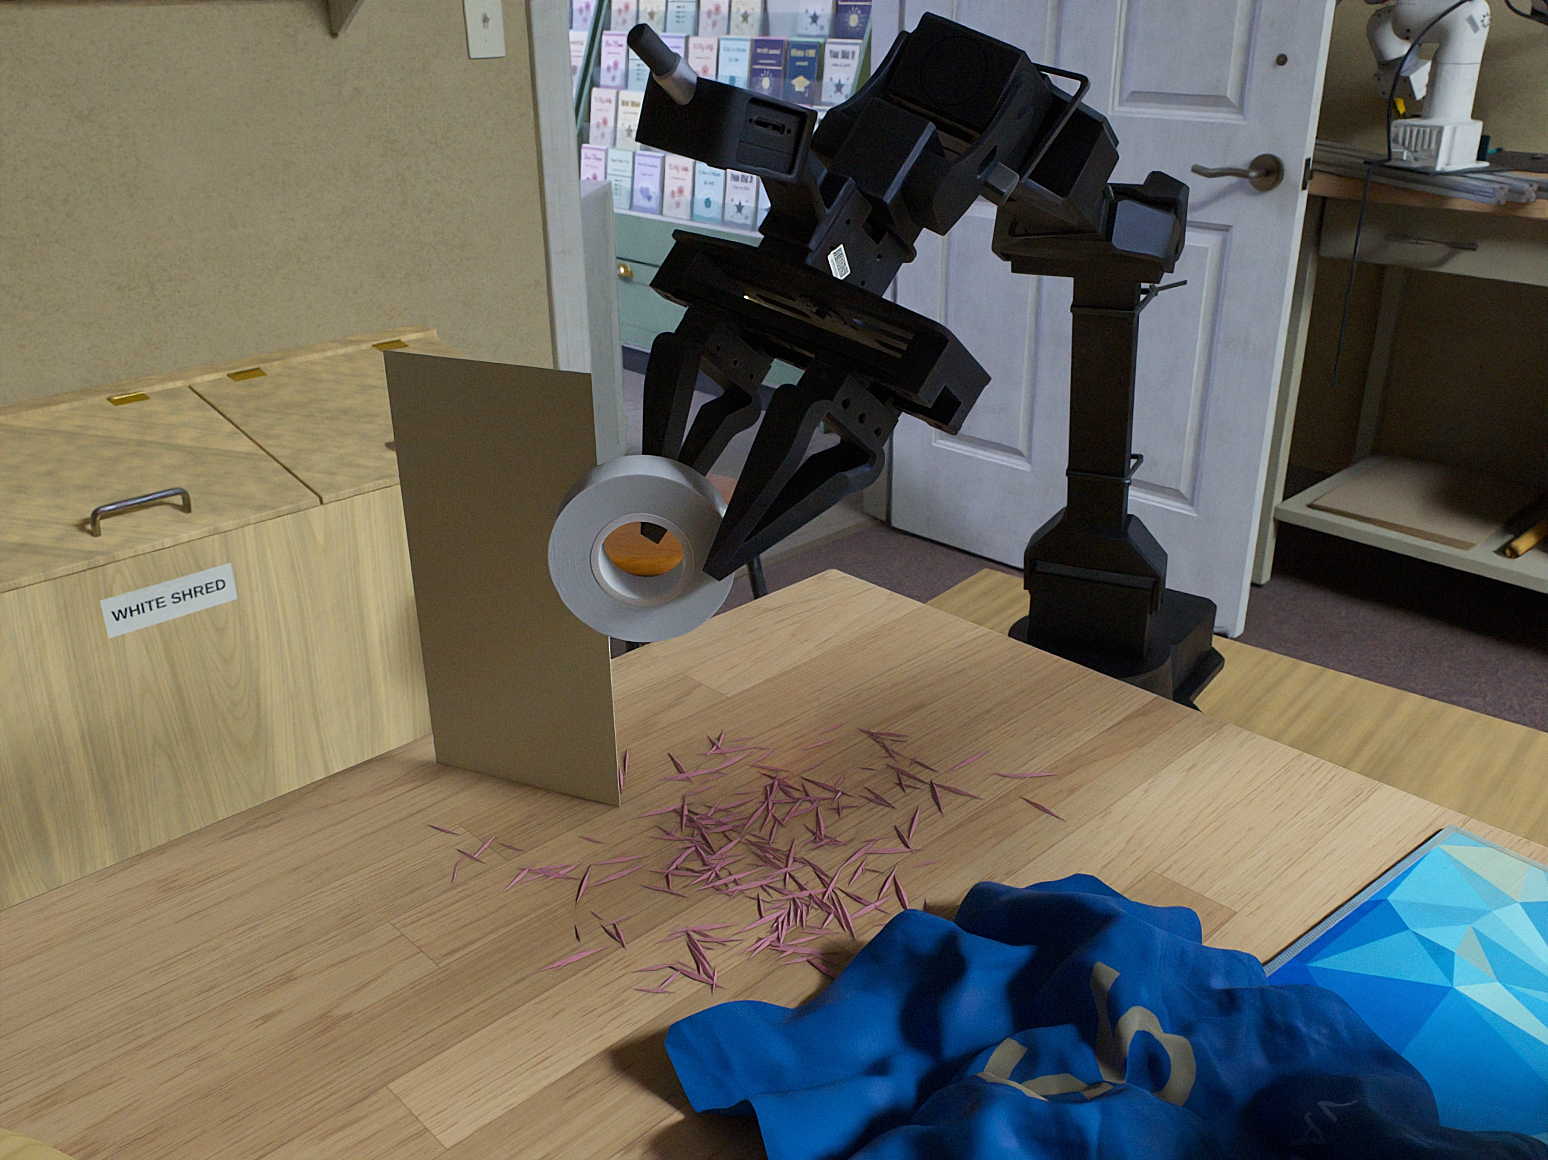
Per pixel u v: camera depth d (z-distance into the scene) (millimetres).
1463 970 542
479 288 2369
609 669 629
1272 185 2442
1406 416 3242
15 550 1582
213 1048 514
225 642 1740
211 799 1791
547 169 2374
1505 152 2882
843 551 3251
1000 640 819
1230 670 1173
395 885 605
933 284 3046
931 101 521
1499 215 2459
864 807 657
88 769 1663
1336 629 2844
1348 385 3322
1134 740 712
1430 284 3115
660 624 533
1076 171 567
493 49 2250
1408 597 2984
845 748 707
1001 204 532
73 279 1909
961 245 2963
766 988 541
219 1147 470
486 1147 469
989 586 1337
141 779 1714
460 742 686
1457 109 2402
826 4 3850
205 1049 513
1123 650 1018
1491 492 2964
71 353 1936
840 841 630
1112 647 1021
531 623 637
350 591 1846
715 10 4175
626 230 4472
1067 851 623
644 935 572
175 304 2017
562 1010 531
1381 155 2673
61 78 1827
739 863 617
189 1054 511
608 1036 517
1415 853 613
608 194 3631
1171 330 2675
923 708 745
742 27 4101
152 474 1765
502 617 643
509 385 590
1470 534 2747
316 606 1817
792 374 4073
